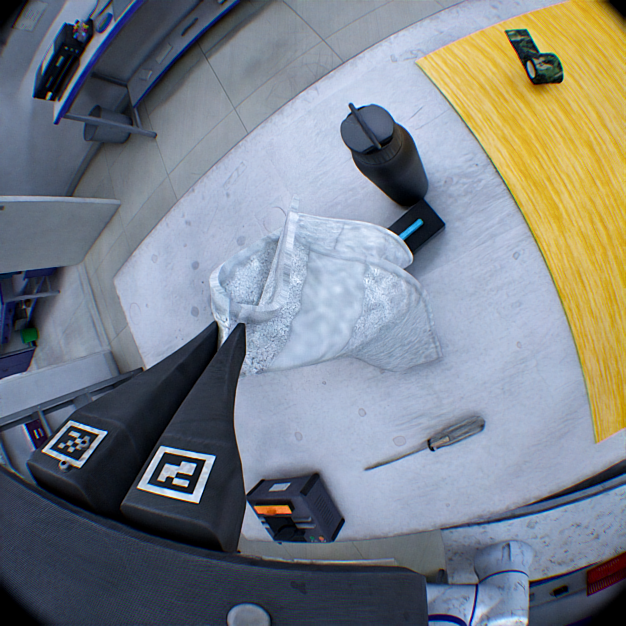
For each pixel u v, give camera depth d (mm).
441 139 434
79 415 62
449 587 552
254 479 719
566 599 804
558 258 383
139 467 67
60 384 1762
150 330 794
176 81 1596
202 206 652
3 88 890
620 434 349
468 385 477
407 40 414
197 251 675
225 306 134
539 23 292
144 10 1116
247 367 148
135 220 1892
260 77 1351
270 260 196
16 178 1635
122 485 57
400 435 540
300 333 174
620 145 290
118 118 1680
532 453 435
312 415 612
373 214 503
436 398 503
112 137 1731
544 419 422
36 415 1337
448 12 366
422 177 370
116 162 1945
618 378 349
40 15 651
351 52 1142
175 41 1370
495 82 369
